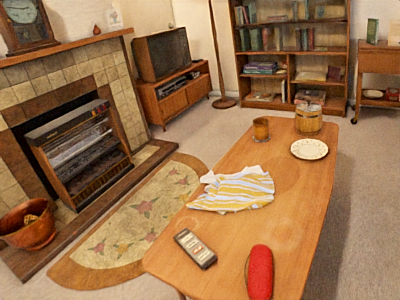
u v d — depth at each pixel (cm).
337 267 94.5
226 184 85.7
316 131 115.5
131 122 194.0
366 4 189.8
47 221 112.4
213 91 308.1
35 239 106.7
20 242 103.0
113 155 165.5
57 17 140.2
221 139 209.3
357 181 140.5
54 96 134.6
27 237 103.8
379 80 213.3
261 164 101.8
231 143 201.4
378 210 117.9
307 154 102.4
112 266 105.7
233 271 59.9
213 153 191.1
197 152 195.1
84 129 151.6
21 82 116.9
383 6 184.2
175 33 232.9
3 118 111.3
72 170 137.1
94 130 159.9
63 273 103.3
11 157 115.5
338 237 108.1
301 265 58.8
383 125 194.1
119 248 115.2
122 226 129.4
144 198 150.0
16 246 103.8
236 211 79.0
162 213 136.7
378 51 162.3
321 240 108.4
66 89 141.3
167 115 234.7
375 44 169.1
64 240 117.8
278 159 103.4
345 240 105.9
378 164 151.0
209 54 287.4
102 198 148.0
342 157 164.3
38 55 116.8
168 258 65.4
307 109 112.1
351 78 225.4
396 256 93.5
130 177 166.5
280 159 103.2
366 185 136.0
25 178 122.6
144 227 127.8
